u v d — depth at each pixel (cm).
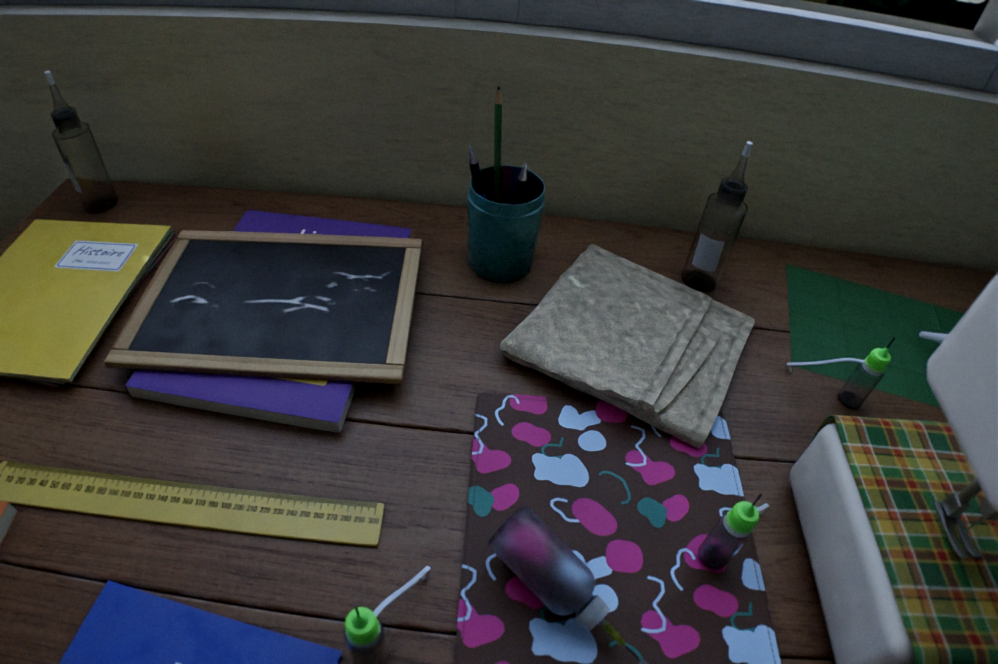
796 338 59.2
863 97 59.3
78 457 44.8
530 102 63.7
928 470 38.7
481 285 61.7
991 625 31.3
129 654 34.8
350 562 40.9
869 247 72.6
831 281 66.1
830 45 58.8
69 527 40.7
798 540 43.7
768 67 58.3
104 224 63.3
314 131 68.0
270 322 53.4
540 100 63.5
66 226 62.7
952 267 70.2
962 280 68.4
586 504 44.9
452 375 53.3
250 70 63.1
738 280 65.0
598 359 53.3
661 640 38.0
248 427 48.0
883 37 57.5
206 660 35.1
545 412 50.7
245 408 47.7
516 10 59.6
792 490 45.3
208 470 45.0
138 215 67.1
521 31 59.1
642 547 42.6
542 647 37.4
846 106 60.2
